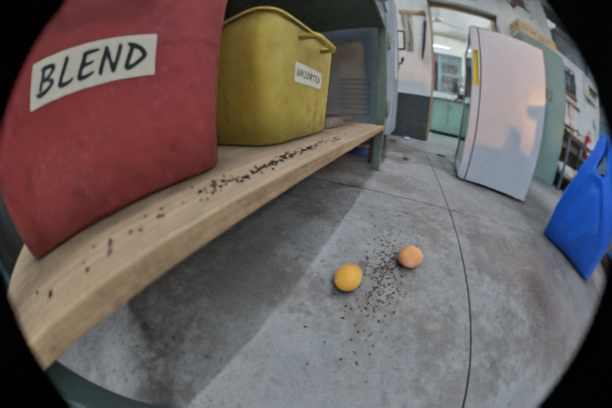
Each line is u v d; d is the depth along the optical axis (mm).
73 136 51
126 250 66
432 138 2403
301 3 387
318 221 475
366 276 311
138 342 154
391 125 865
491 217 445
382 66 613
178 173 141
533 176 992
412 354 169
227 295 273
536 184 818
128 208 106
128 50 60
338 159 1009
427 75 1613
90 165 70
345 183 699
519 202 530
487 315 178
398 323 219
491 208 498
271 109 240
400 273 308
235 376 154
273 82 221
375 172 818
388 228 438
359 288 288
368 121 847
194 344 184
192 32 93
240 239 410
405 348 180
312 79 304
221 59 212
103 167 80
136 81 79
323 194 615
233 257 357
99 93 58
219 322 225
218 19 105
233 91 235
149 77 86
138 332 169
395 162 987
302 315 247
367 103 807
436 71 3923
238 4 359
